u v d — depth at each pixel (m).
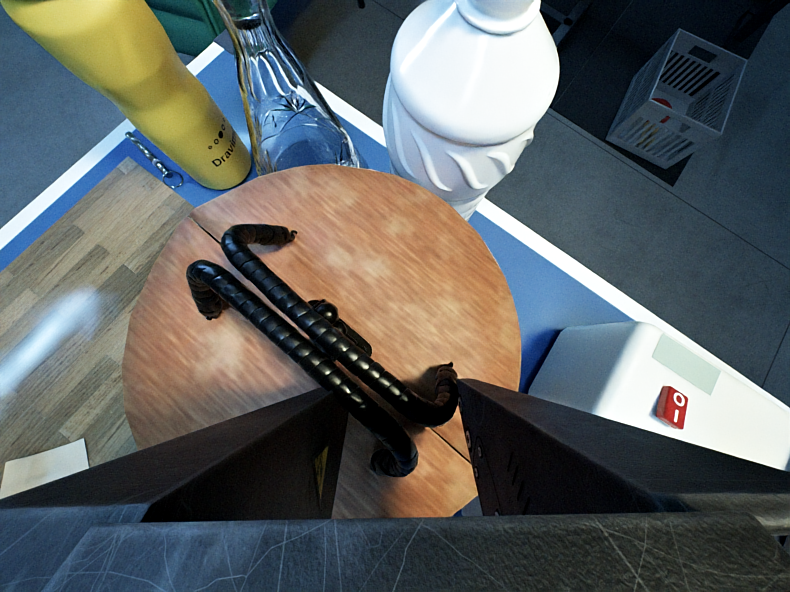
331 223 0.150
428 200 0.155
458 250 0.150
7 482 0.252
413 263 0.147
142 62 0.196
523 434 0.053
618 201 1.218
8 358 0.292
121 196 0.330
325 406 0.085
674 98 1.314
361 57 1.299
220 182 0.320
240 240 0.107
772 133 1.323
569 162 1.244
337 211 0.151
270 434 0.050
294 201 0.151
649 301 1.139
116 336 0.301
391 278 0.145
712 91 1.205
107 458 0.279
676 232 1.203
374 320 0.141
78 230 0.321
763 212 1.241
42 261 0.312
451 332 0.142
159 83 0.213
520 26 0.102
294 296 0.100
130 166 0.338
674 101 1.311
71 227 0.321
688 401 0.204
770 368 1.109
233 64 0.375
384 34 1.329
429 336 0.141
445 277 0.147
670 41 1.135
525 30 0.106
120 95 0.208
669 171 1.252
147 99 0.217
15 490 0.251
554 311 0.331
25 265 0.311
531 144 1.252
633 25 1.402
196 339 0.135
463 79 0.112
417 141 0.136
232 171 0.316
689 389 0.206
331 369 0.096
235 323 0.138
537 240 0.347
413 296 0.144
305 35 1.308
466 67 0.110
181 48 0.772
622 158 1.260
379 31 1.331
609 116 1.293
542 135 1.264
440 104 0.117
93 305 0.306
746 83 1.372
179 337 0.135
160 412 0.129
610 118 1.291
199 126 0.256
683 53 1.176
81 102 1.191
